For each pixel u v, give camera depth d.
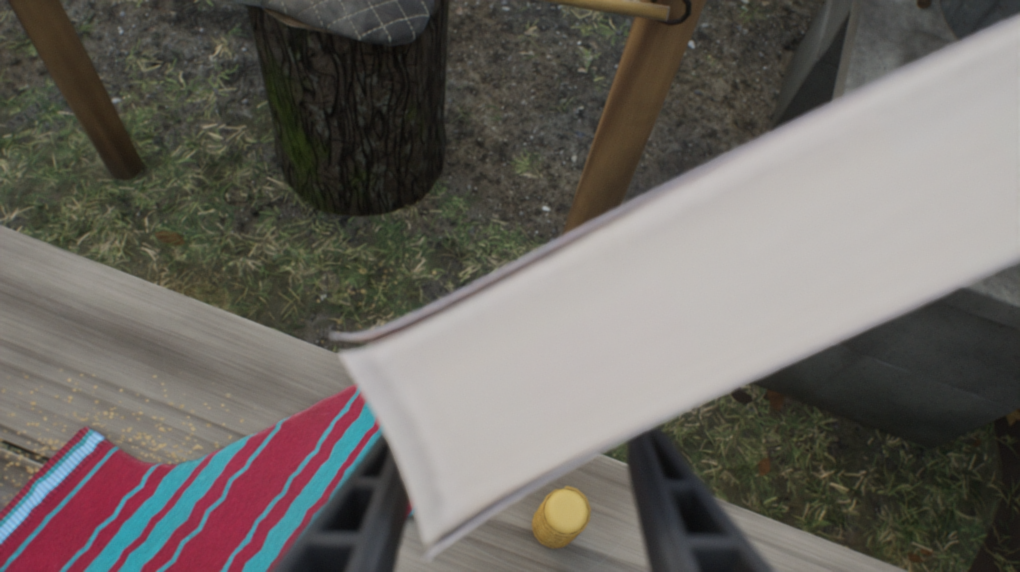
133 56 1.675
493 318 0.094
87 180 1.529
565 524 0.407
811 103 1.647
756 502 1.383
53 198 1.504
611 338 0.092
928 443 1.442
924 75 0.089
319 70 1.212
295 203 1.555
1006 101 0.087
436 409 0.094
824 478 1.416
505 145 1.673
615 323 0.092
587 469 0.473
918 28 1.207
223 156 1.587
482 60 1.772
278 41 1.185
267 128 1.628
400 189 1.526
